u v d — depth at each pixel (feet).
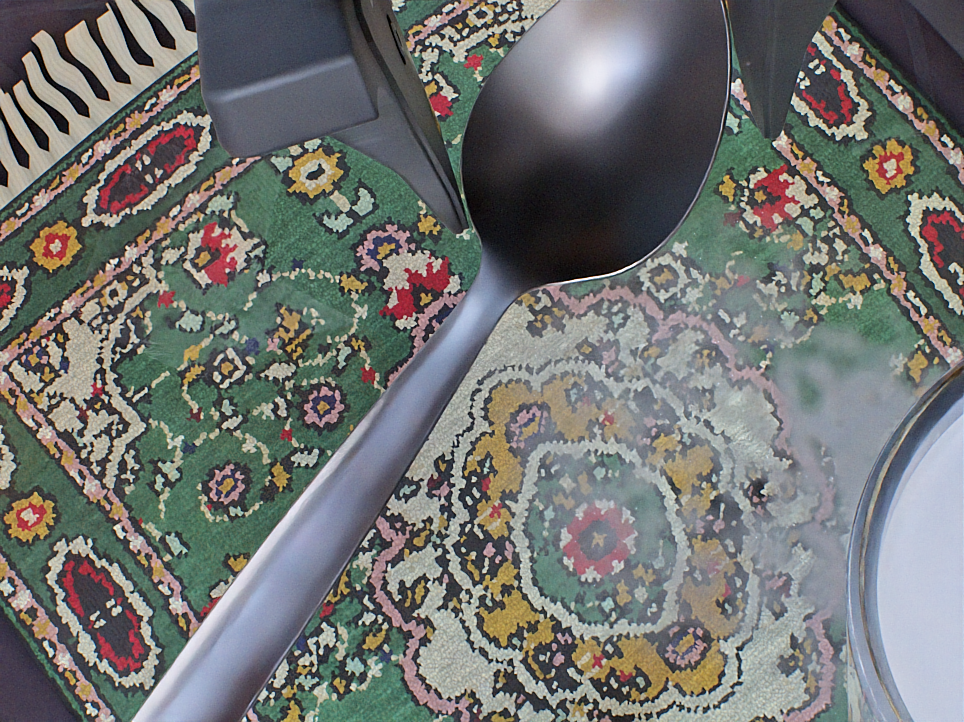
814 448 1.527
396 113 1.363
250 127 1.186
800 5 1.376
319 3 1.227
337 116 1.189
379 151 1.405
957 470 0.960
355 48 1.198
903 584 0.951
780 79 1.463
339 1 1.226
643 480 1.533
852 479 1.519
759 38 1.439
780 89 1.477
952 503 0.957
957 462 0.961
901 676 0.942
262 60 1.193
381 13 1.410
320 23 1.209
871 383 1.534
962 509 0.956
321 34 1.199
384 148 1.403
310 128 1.190
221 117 1.185
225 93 1.179
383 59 1.303
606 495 1.532
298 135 1.191
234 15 1.241
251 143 1.190
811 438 1.529
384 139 1.392
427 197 1.484
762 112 1.513
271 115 1.185
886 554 0.953
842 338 1.543
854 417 1.529
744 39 1.505
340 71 1.179
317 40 1.195
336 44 1.187
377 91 1.237
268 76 1.179
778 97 1.488
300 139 1.192
